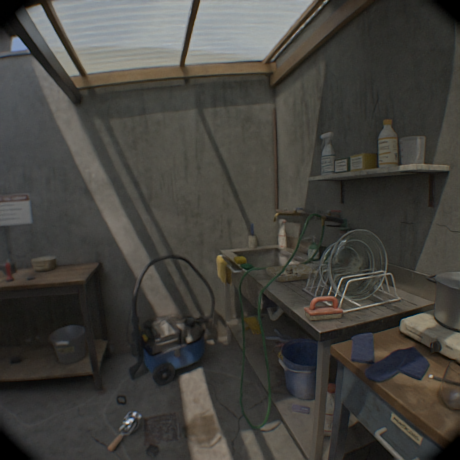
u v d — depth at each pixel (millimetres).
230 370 2033
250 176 2438
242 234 2480
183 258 2107
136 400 1710
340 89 1548
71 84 1730
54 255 2068
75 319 2163
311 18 1696
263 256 2377
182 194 2292
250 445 1345
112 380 1916
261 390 1792
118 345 2285
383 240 1341
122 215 2180
